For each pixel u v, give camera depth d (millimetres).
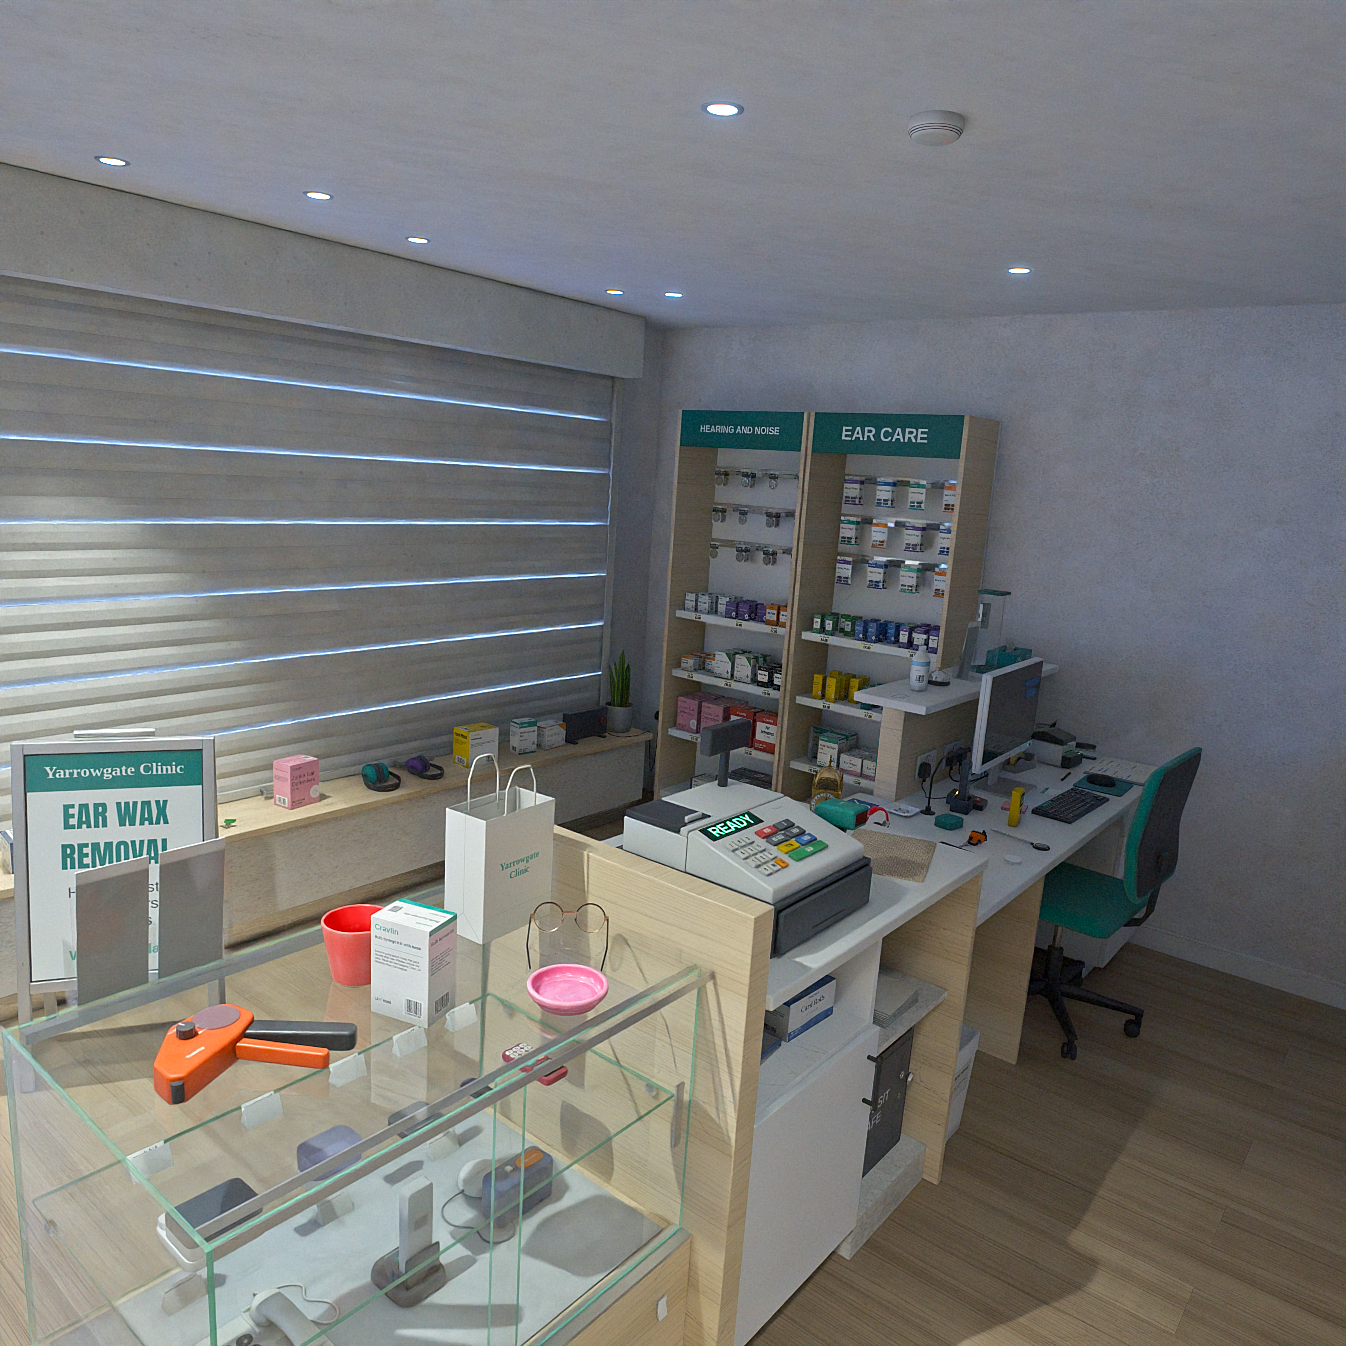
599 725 4966
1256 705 3723
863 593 4664
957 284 3588
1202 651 3819
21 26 1807
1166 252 2915
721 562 5153
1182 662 3868
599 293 4278
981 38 1626
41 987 2693
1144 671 3959
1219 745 3818
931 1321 2150
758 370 4921
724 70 1831
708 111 2036
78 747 2707
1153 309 3777
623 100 2016
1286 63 1626
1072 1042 3178
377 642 4152
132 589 3363
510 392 4514
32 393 3046
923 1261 2320
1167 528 3847
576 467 4899
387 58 1872
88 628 3274
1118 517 3955
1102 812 3346
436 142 2361
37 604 3150
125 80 2060
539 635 4855
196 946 1542
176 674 3516
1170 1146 2795
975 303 3923
